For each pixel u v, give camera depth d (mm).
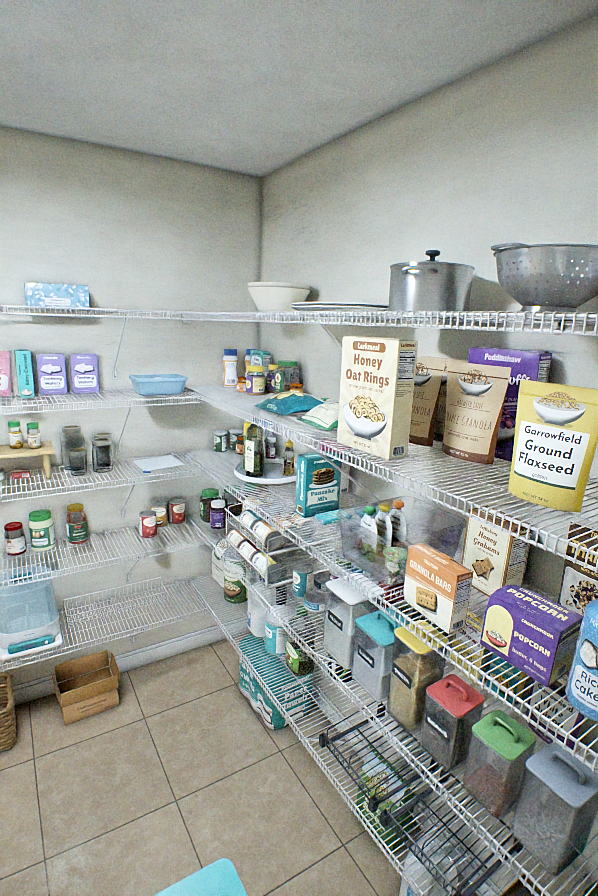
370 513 1249
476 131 1204
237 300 2262
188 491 2358
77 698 2027
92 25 1041
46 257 1800
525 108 1084
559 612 867
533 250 822
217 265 2170
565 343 1073
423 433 1257
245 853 1555
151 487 2250
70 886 1418
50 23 1031
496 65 1132
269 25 1034
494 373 1081
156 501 2260
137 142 1777
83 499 2092
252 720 2120
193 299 2148
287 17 1003
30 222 1744
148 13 997
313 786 1813
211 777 1831
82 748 1924
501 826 1357
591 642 747
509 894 1081
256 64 1203
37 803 1677
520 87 1088
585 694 760
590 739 1104
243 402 1848
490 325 1238
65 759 1867
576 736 1068
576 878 1158
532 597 916
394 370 1062
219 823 1653
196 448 2328
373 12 973
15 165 1675
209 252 2136
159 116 1540
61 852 1518
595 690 747
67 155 1754
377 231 1564
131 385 2090
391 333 1560
